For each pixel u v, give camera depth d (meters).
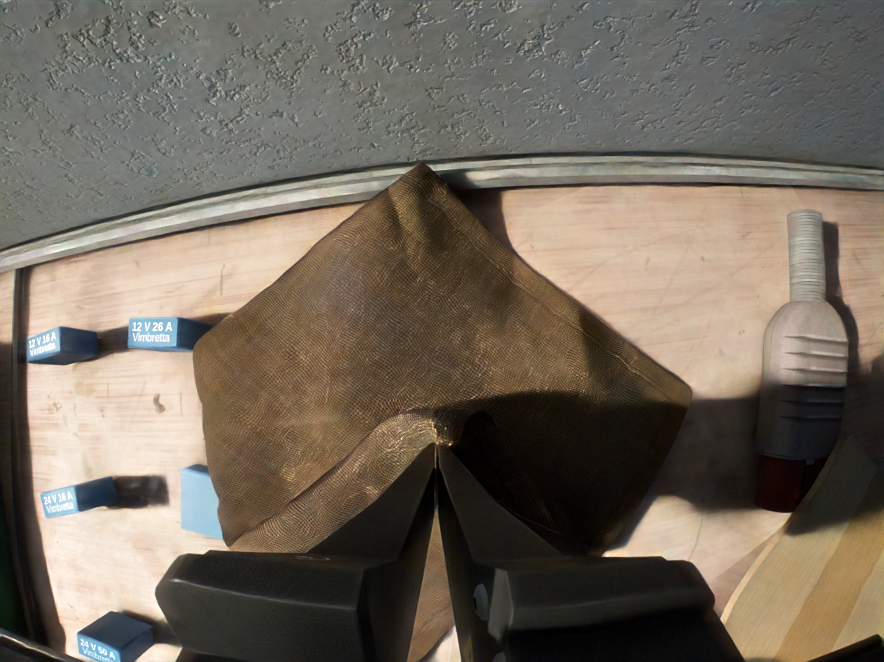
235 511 0.146
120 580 0.155
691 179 0.172
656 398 0.159
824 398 0.137
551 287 0.172
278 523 0.137
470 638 0.064
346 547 0.066
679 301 0.172
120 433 0.167
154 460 0.165
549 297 0.170
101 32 0.077
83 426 0.167
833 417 0.136
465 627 0.071
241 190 0.185
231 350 0.150
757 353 0.168
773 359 0.150
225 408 0.145
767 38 0.097
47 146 0.112
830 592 0.142
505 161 0.187
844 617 0.139
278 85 0.117
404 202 0.157
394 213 0.156
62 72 0.084
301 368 0.148
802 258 0.150
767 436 0.147
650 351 0.169
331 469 0.145
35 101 0.090
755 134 0.157
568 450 0.148
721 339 0.169
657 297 0.173
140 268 0.179
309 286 0.156
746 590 0.137
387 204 0.156
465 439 0.146
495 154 0.178
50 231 0.176
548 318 0.167
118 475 0.163
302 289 0.156
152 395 0.169
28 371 0.172
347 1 0.089
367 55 0.110
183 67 0.099
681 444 0.163
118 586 0.154
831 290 0.172
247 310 0.158
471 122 0.152
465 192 0.181
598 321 0.169
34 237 0.177
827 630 0.139
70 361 0.163
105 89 0.097
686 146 0.172
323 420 0.148
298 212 0.181
